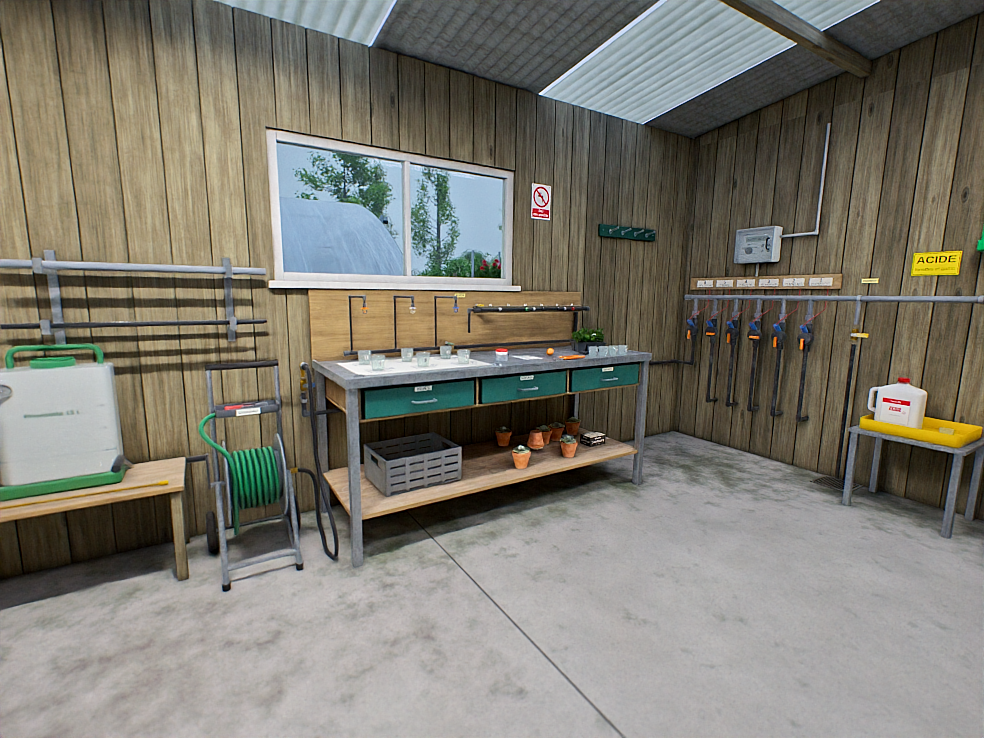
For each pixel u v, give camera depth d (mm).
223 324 2028
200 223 2064
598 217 3260
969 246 2418
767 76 2838
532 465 2566
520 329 3014
